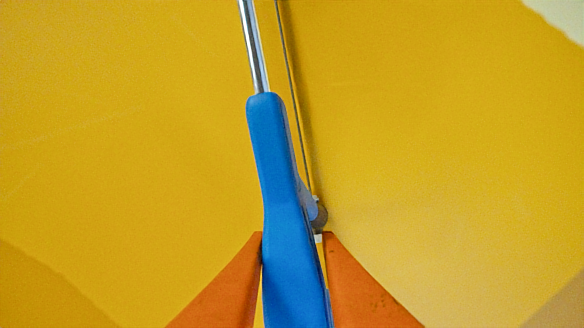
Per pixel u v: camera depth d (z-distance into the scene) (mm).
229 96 198
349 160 191
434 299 192
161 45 202
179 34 199
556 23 167
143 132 210
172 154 208
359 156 190
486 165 180
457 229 185
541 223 178
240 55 195
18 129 224
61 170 222
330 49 186
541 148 174
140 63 205
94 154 217
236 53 195
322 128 191
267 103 113
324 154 193
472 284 187
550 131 173
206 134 203
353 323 78
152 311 222
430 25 177
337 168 192
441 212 186
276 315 109
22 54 217
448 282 189
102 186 218
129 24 204
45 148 222
